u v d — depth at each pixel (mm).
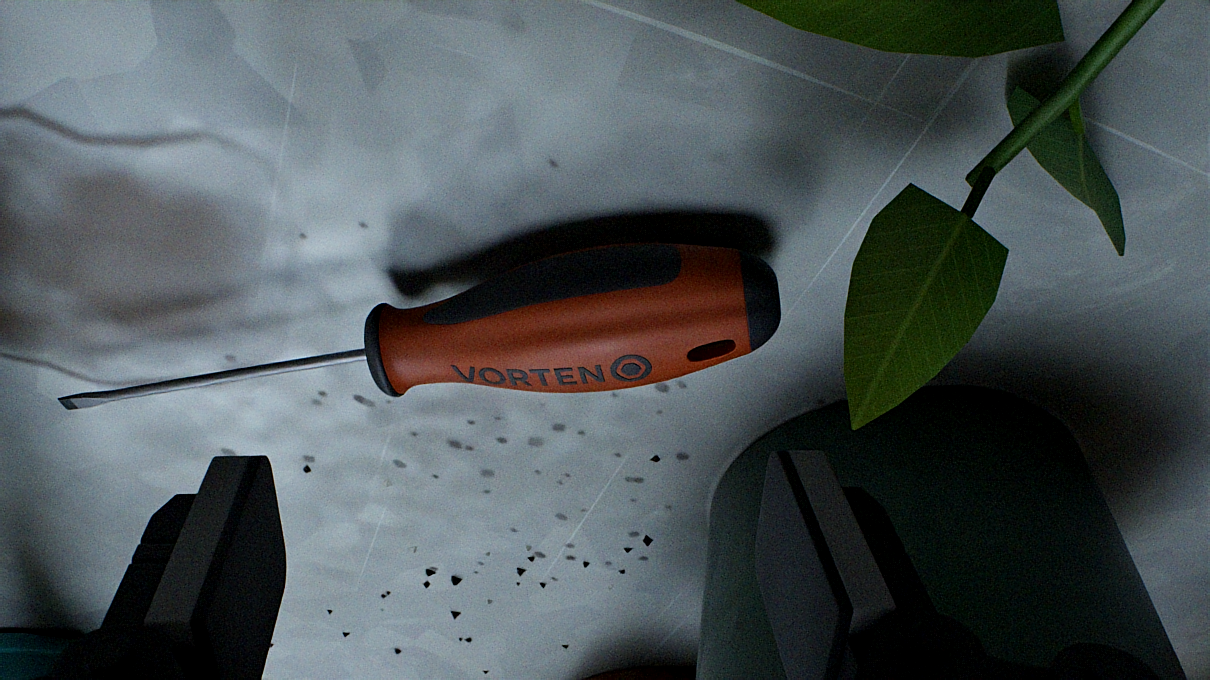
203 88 162
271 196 182
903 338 152
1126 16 129
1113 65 158
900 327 152
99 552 291
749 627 219
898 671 105
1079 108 142
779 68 160
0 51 154
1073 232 190
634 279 179
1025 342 217
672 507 273
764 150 175
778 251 195
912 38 126
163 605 111
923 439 219
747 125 170
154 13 150
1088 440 248
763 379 228
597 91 164
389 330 192
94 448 247
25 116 164
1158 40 154
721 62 160
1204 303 206
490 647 347
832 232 191
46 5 147
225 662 117
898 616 112
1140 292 203
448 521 278
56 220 184
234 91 162
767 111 168
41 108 163
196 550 119
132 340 213
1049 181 179
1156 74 159
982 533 203
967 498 208
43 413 235
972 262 153
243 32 153
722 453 253
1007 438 220
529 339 184
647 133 172
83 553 291
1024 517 206
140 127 168
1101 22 152
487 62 159
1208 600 324
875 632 110
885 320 152
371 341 190
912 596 123
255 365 222
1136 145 172
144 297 202
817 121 169
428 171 178
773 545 144
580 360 184
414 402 234
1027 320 211
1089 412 238
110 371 222
